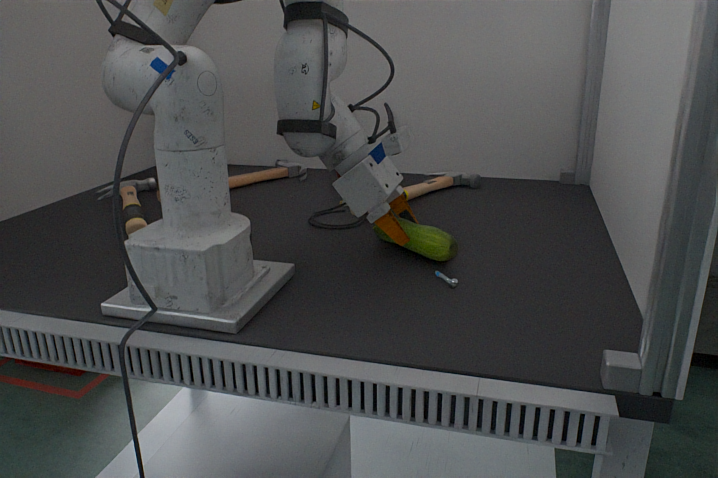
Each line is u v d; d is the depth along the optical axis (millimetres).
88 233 964
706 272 464
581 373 547
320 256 850
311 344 606
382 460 1369
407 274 782
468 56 1241
